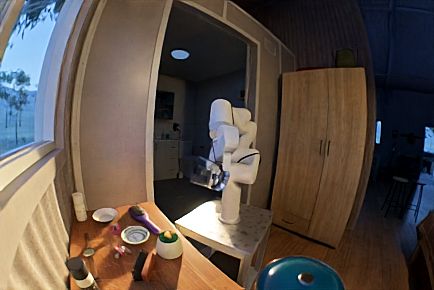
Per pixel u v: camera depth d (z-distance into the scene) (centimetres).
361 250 108.1
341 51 118.8
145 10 69.2
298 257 18.2
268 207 195.1
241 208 95.7
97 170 67.3
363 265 86.8
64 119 43.1
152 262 32.1
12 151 14.3
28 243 9.4
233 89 304.2
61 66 36.1
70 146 59.0
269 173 184.1
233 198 77.6
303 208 150.9
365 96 103.6
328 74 128.1
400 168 327.4
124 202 78.6
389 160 363.5
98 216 47.3
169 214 192.8
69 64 39.4
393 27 143.6
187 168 353.1
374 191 268.9
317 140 141.7
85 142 61.8
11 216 6.6
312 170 145.6
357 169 111.9
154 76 82.5
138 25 69.3
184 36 173.1
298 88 153.8
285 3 204.0
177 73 325.7
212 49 210.7
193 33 166.4
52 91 34.9
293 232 163.6
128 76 72.9
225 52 218.8
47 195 22.7
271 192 194.1
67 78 40.3
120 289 22.4
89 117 62.0
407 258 62.9
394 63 242.0
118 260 31.4
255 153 81.0
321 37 173.2
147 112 83.1
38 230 14.8
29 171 16.9
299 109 154.7
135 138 80.9
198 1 91.6
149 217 57.5
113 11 56.7
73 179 60.8
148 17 71.8
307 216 146.8
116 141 73.6
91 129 63.5
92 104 62.1
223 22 110.1
